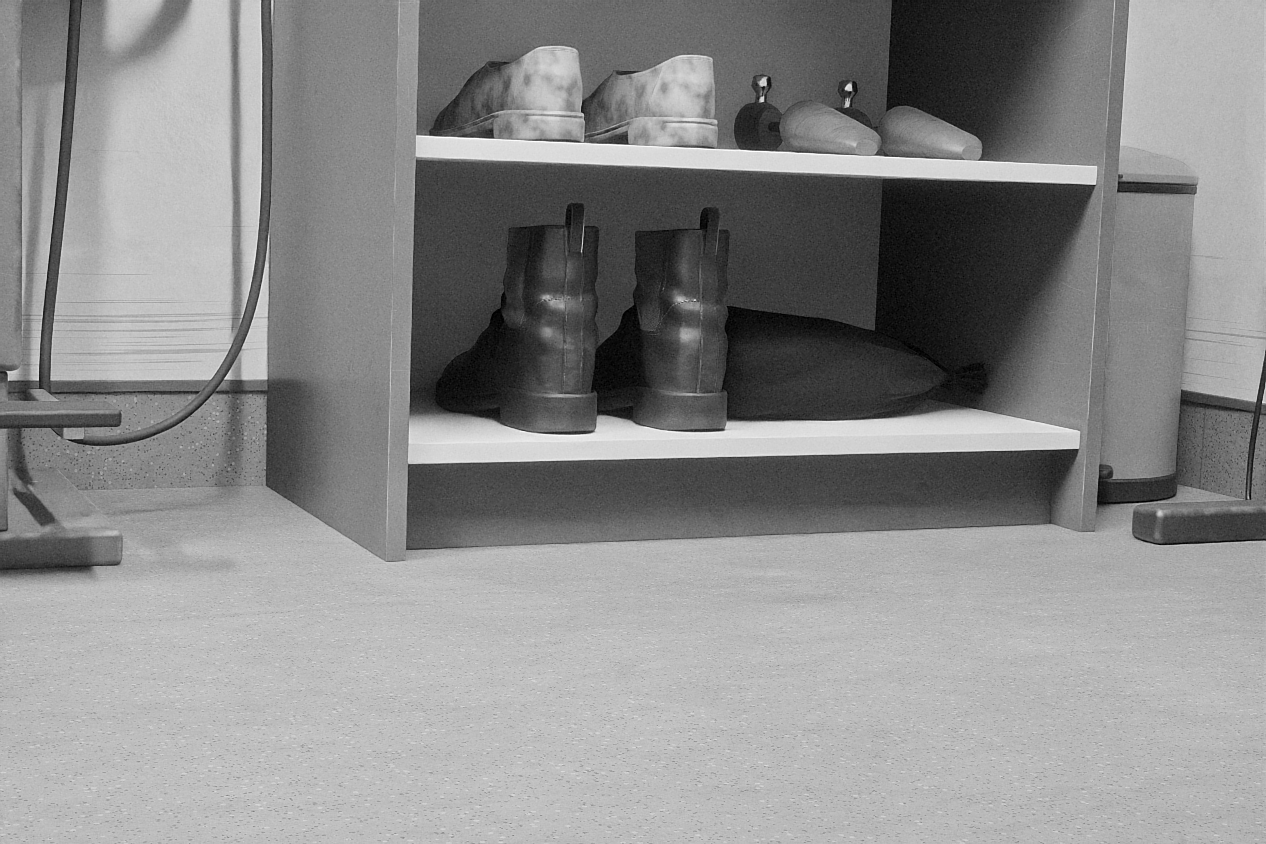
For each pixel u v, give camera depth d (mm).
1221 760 1215
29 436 2021
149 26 2021
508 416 1873
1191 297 2368
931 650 1477
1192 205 2251
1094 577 1784
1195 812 1109
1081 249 2012
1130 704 1341
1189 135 2367
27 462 2023
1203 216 2347
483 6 2139
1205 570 1838
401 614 1530
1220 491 2322
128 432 1879
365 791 1091
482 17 2140
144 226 2043
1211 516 1979
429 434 1803
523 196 2183
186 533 1831
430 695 1297
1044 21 2063
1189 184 2226
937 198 2250
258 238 1931
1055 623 1586
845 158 1873
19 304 1617
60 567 1658
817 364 2000
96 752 1144
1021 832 1063
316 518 1935
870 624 1557
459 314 2170
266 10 1912
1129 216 2184
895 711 1300
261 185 1929
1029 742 1239
